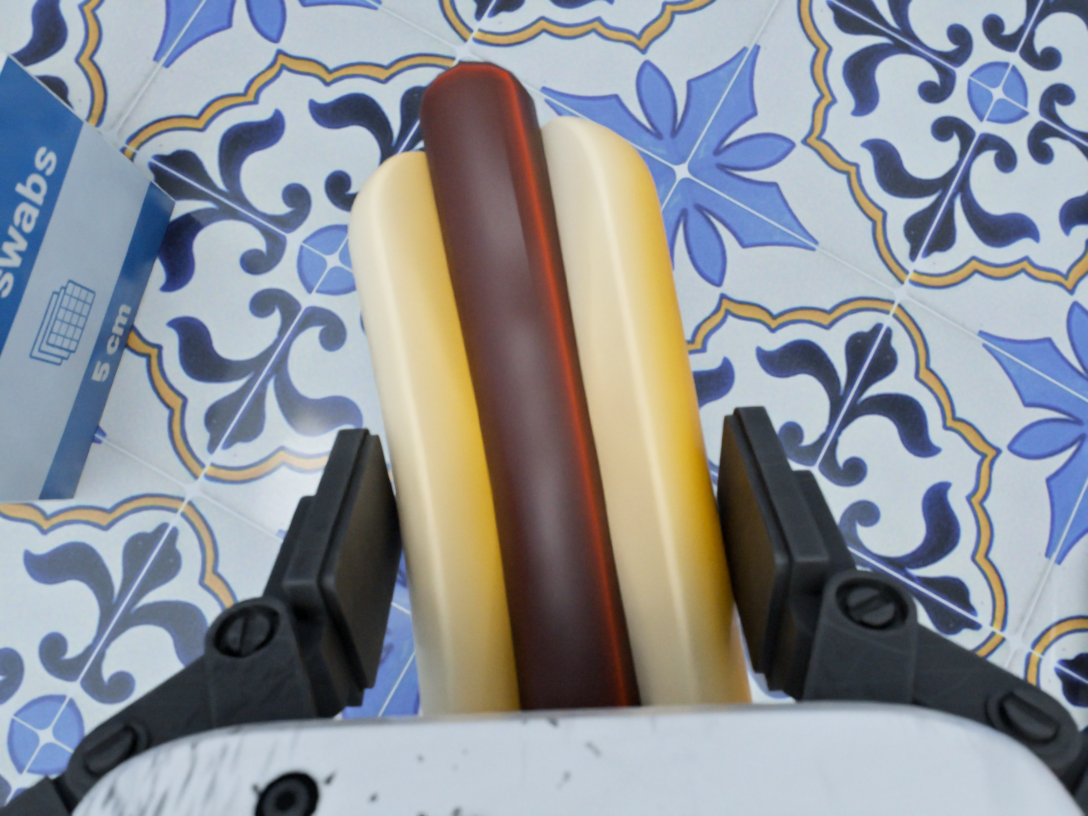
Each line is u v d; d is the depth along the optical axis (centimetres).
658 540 12.8
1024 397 28.2
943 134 29.3
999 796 6.4
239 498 26.3
